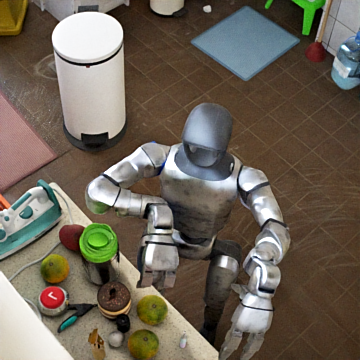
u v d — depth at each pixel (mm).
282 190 2920
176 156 1605
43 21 3514
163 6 3491
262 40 3490
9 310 652
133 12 3583
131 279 1676
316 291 2629
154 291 1660
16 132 3037
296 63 3405
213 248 1915
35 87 3218
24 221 1676
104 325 1596
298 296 2613
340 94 3291
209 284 1976
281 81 3320
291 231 2796
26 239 1717
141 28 3505
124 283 1668
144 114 3142
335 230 2808
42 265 1625
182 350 1567
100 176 1546
